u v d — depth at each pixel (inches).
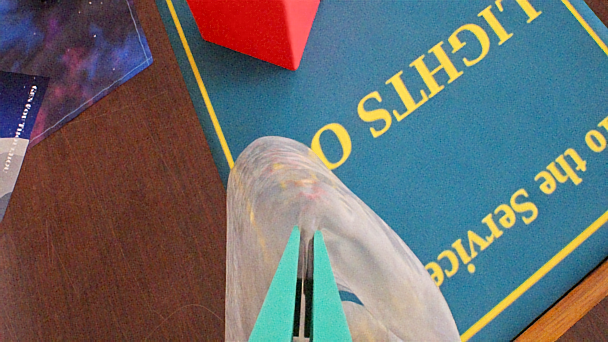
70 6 17.53
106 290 13.53
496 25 14.86
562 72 14.00
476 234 12.61
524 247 12.21
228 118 14.94
